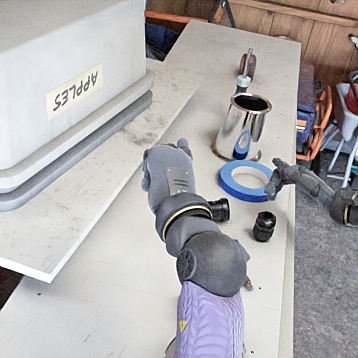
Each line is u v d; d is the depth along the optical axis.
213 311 0.497
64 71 0.894
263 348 0.779
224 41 1.763
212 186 1.087
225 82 1.505
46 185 0.913
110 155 1.026
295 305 2.271
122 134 1.094
